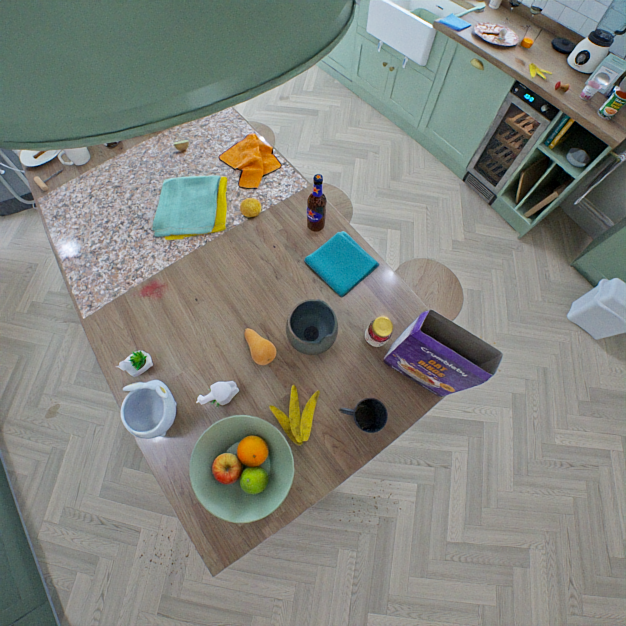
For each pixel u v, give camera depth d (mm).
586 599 1349
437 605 1353
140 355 849
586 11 1532
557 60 1586
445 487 1567
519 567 1409
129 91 128
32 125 130
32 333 1867
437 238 2158
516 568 1407
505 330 1905
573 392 1752
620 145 1675
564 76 1523
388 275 1022
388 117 2614
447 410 1723
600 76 1389
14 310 1926
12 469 1558
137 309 970
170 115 140
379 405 796
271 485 764
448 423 1696
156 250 1051
